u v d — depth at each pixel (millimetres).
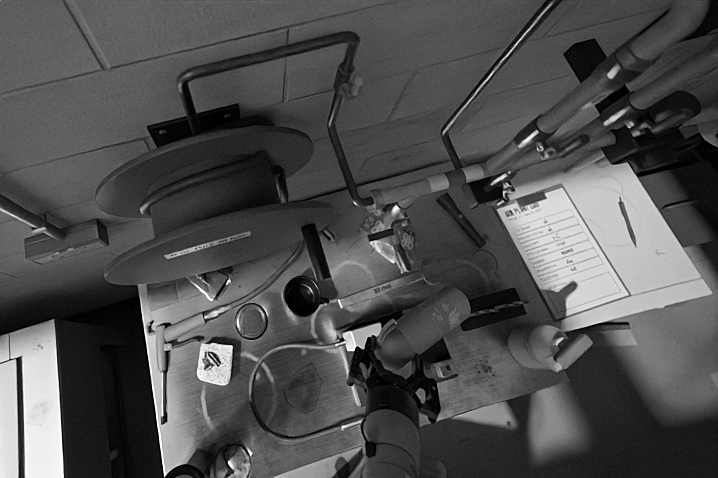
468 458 1990
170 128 813
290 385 1287
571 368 2114
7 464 1218
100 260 1482
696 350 2150
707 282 2254
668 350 2147
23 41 547
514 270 1401
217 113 811
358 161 1305
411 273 1389
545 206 1590
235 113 829
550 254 1532
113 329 1867
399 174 1550
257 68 735
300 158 896
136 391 2072
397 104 1017
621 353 2139
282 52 641
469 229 1420
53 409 1270
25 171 828
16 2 494
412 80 929
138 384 2082
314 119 969
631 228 1558
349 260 1409
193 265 866
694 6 480
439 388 1287
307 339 1329
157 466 1976
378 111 1024
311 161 1198
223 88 761
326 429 1244
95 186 968
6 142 728
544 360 1185
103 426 1545
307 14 646
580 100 633
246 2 590
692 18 485
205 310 1357
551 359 1142
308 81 817
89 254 1390
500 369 1306
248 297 1348
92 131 769
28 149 765
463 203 1474
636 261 1530
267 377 1295
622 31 989
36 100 654
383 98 969
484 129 1353
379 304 1364
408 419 758
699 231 1831
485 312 1261
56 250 1109
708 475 1992
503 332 1339
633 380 2102
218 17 601
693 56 639
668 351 2146
